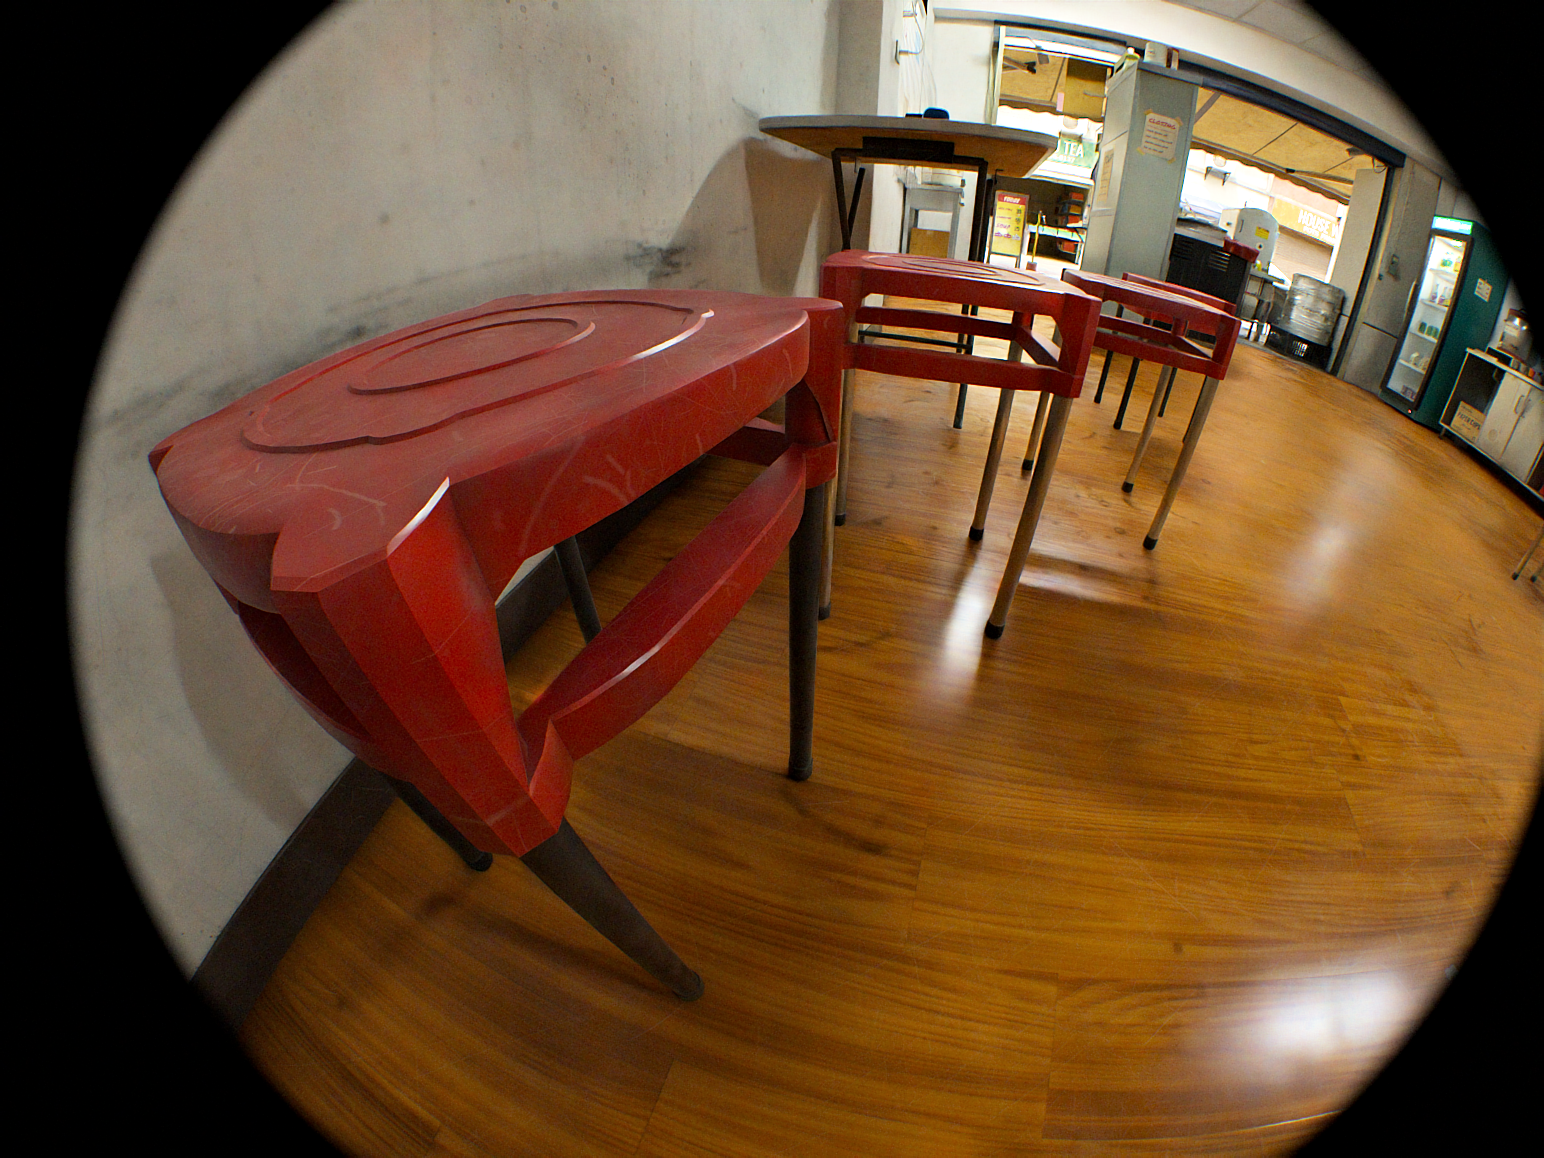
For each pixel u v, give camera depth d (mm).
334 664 79
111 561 175
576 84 480
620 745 569
